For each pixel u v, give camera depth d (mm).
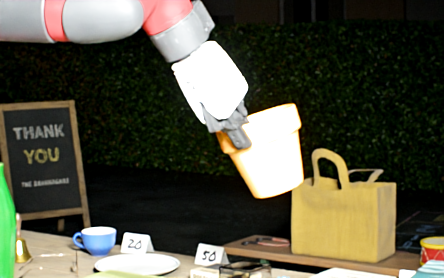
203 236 6161
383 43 7932
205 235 6194
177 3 1372
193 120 9163
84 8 1251
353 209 3362
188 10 1387
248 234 6208
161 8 1358
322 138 8331
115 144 9818
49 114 5994
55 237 2532
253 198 7701
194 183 8608
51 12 1262
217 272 1993
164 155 9421
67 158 6020
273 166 1504
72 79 10132
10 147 5805
